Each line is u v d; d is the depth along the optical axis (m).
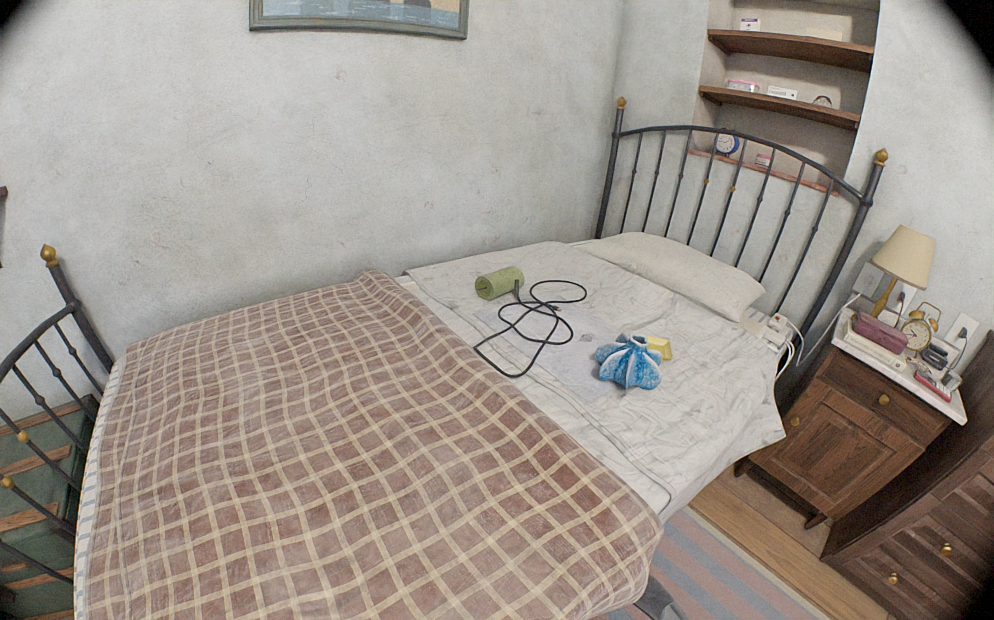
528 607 0.330
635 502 0.437
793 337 1.043
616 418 0.618
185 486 0.409
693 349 0.816
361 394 0.634
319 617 0.296
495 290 0.941
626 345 0.676
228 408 0.565
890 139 0.564
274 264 0.950
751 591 0.683
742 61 0.975
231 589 0.300
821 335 0.949
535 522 0.433
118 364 0.638
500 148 1.177
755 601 0.653
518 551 0.395
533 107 1.148
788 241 0.969
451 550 0.395
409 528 0.418
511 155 1.219
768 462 0.905
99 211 0.568
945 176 0.461
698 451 0.551
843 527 0.728
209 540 0.348
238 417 0.551
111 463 0.416
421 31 0.770
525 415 0.561
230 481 0.438
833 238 0.831
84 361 0.683
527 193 1.360
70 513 0.382
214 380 0.622
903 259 0.552
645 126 1.260
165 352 0.683
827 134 0.849
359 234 1.066
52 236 0.505
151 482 0.402
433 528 0.421
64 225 0.518
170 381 0.601
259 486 0.441
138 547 0.309
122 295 0.699
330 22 0.639
